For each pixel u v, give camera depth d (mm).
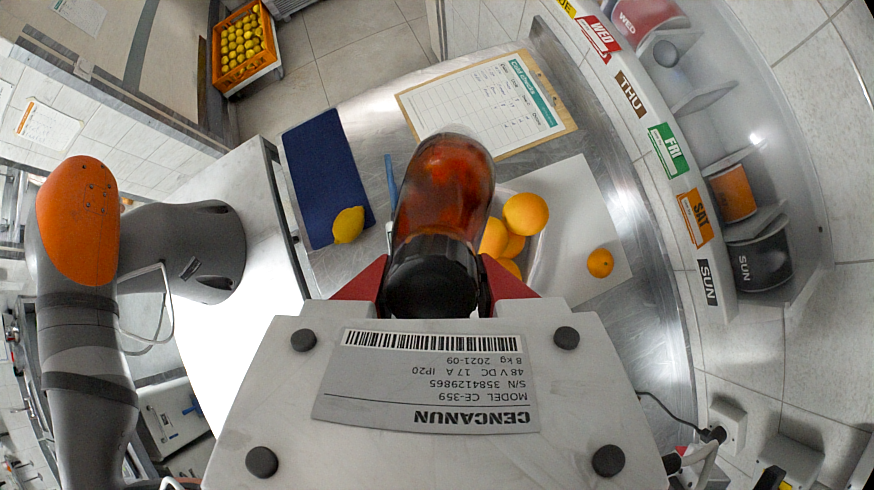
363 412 50
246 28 1408
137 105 731
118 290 337
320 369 59
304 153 569
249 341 568
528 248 512
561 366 57
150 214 394
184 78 1119
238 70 1363
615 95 409
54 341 140
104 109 611
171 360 1539
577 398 50
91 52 484
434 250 96
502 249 417
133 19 692
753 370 241
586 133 523
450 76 552
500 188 462
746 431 237
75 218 194
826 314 110
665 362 469
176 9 1033
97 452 126
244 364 565
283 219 608
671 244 411
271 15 1517
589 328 65
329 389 54
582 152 521
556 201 517
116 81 610
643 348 478
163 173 1155
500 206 525
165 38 954
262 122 1594
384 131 560
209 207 544
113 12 549
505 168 533
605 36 226
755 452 202
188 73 1157
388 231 519
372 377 57
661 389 464
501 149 531
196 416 1040
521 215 413
